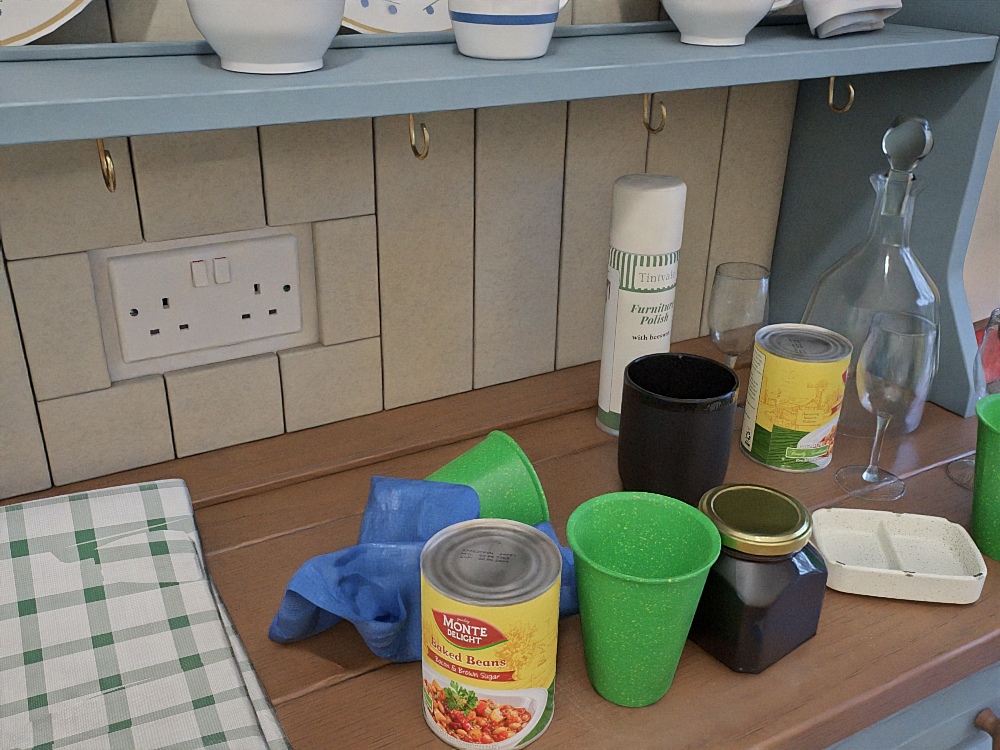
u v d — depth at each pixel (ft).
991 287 4.340
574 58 2.134
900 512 2.471
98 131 1.606
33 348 2.338
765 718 1.831
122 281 2.412
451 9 2.086
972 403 2.932
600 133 2.907
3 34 1.918
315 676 1.907
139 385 2.504
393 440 2.754
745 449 2.713
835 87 3.107
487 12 2.023
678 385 2.548
